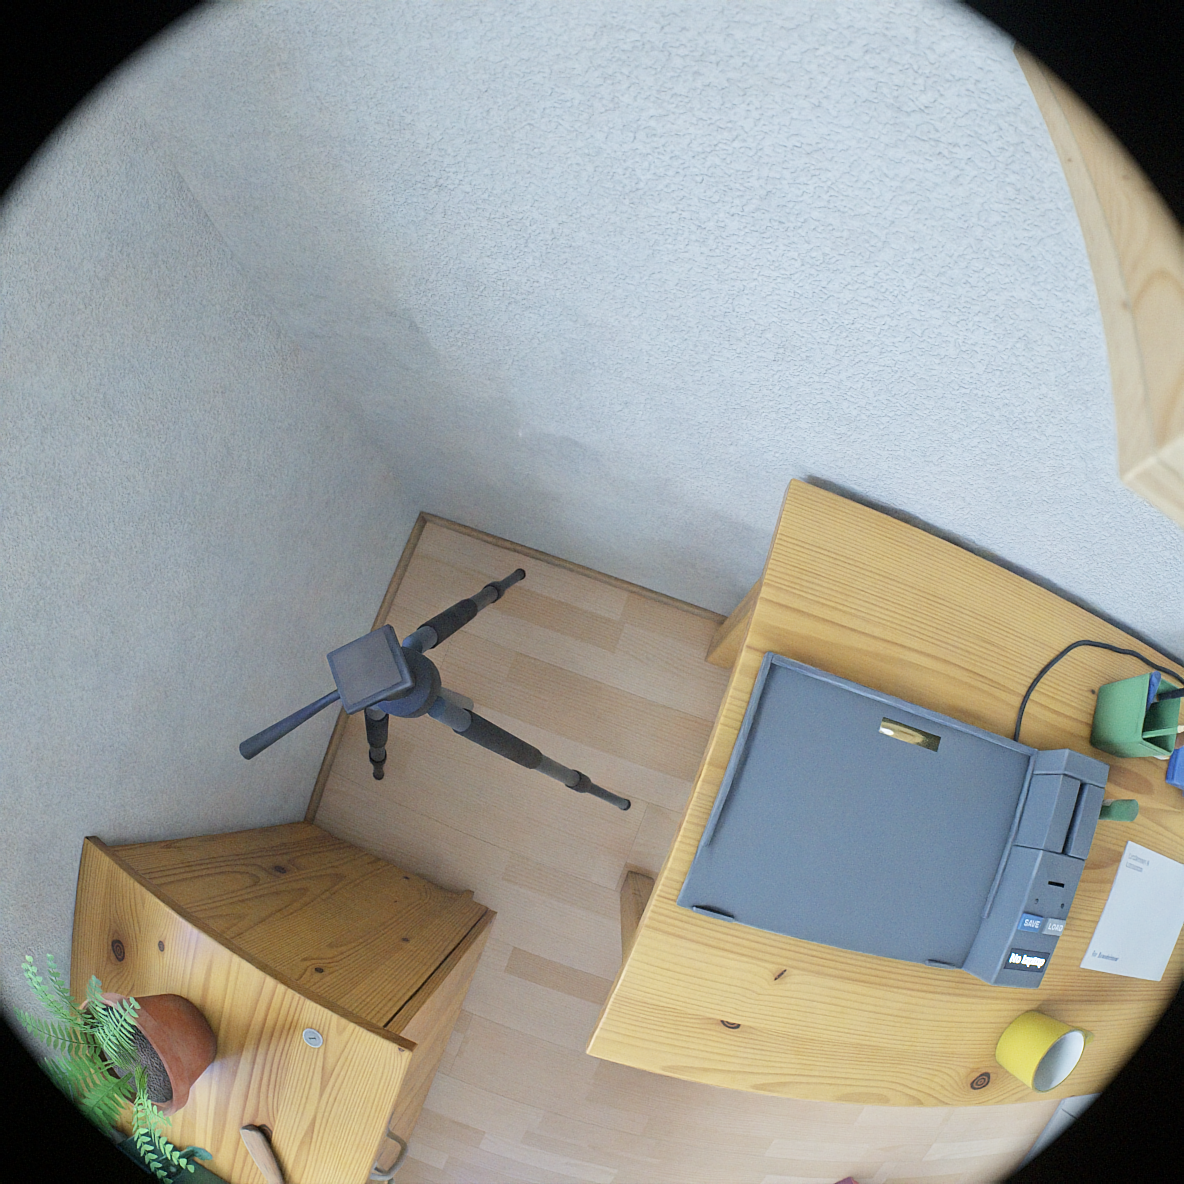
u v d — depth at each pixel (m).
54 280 0.346
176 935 0.549
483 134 0.347
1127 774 0.532
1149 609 0.529
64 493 0.462
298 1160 0.479
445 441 0.945
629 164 0.344
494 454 0.930
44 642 0.480
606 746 1.304
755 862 0.539
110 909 0.555
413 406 0.855
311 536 0.988
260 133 0.367
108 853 0.581
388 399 0.858
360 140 0.370
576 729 1.314
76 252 0.355
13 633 0.432
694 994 0.524
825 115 0.250
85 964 0.537
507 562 1.397
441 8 0.237
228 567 0.792
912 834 0.533
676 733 1.303
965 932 0.505
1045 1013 0.476
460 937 0.945
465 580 1.393
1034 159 0.200
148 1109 0.339
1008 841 0.518
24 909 0.458
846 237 0.334
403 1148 0.641
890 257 0.332
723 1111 1.099
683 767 1.287
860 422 0.523
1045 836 0.463
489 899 1.245
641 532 1.026
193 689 0.781
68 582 0.501
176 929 0.551
